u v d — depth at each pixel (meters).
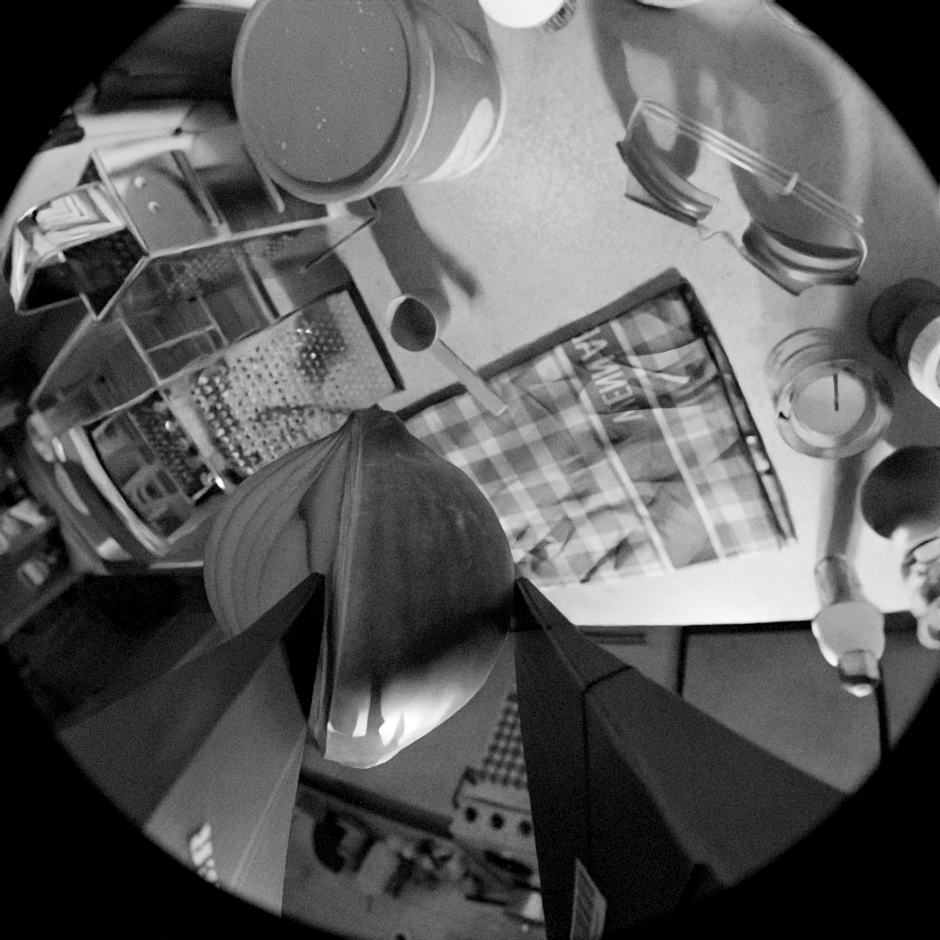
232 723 0.051
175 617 2.981
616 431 0.348
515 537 0.447
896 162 0.203
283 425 0.303
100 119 0.283
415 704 0.074
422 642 0.072
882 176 0.210
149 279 0.220
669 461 0.343
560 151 0.272
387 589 0.071
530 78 0.257
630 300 0.302
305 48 0.180
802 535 0.335
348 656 0.068
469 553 0.082
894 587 0.323
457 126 0.223
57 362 0.461
